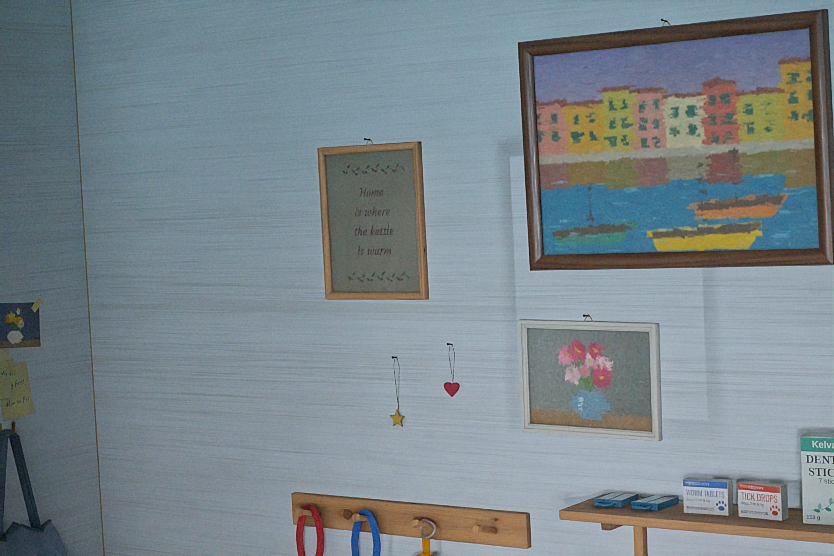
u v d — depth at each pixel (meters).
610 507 3.110
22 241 3.869
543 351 3.297
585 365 3.245
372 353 3.550
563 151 3.231
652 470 3.185
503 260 3.343
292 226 3.650
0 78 3.818
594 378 3.235
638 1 3.126
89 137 3.991
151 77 3.859
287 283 3.670
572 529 3.297
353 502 3.586
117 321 3.983
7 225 3.833
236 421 3.788
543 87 3.245
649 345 3.161
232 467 3.806
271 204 3.680
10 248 3.840
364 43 3.500
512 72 3.297
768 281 3.019
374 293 3.518
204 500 3.864
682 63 3.071
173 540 3.932
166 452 3.923
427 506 3.474
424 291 3.442
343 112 3.546
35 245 3.900
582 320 3.248
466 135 3.371
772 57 2.969
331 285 3.588
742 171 3.019
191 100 3.793
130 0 3.879
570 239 3.237
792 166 2.964
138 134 3.897
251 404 3.758
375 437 3.563
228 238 3.760
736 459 3.082
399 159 3.465
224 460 3.819
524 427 3.325
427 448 3.486
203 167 3.787
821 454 2.865
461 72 3.366
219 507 3.839
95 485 4.048
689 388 3.127
